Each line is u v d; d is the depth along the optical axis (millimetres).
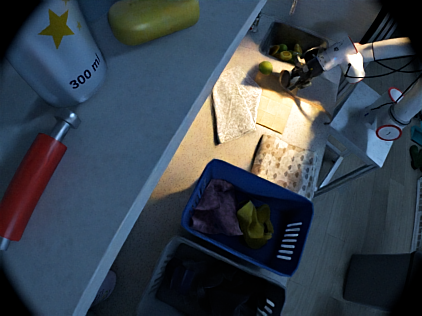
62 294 110
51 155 125
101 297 544
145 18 159
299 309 1388
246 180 650
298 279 1466
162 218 717
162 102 162
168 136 151
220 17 205
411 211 1681
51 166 127
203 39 191
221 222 661
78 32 122
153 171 142
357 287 1309
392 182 1781
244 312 519
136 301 617
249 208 650
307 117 899
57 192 133
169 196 747
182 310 612
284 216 733
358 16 935
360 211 1670
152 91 166
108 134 150
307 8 1037
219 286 602
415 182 1791
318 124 888
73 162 141
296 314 1375
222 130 843
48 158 124
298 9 1065
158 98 163
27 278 111
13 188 110
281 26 1162
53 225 125
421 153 1759
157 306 568
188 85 169
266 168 781
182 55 182
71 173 138
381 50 728
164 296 624
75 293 111
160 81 170
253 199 751
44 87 132
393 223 1637
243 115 860
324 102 935
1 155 140
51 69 121
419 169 1847
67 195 132
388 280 1067
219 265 610
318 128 880
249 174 603
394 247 1560
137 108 159
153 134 151
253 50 1039
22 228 114
